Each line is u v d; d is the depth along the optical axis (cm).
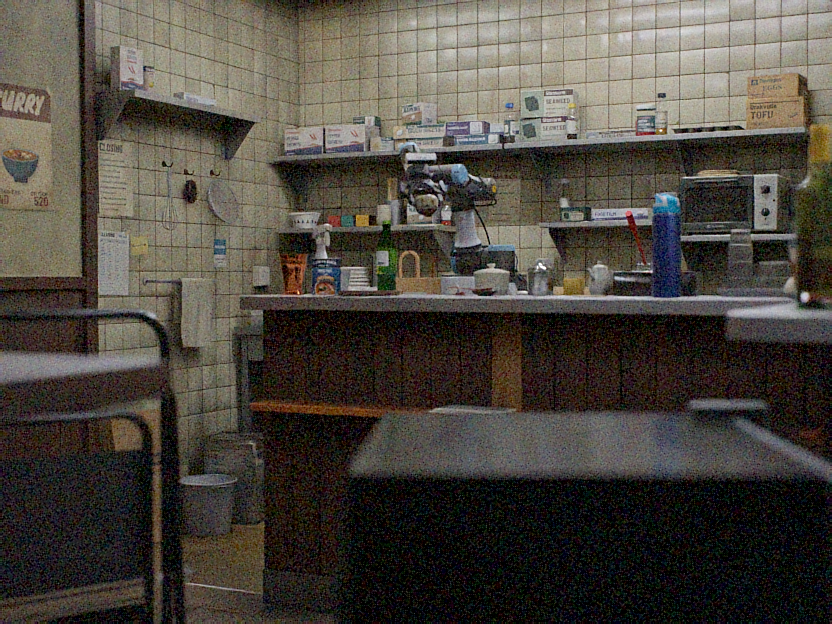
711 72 468.6
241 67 511.6
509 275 379.7
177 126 471.5
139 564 221.3
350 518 109.6
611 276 485.4
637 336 305.8
